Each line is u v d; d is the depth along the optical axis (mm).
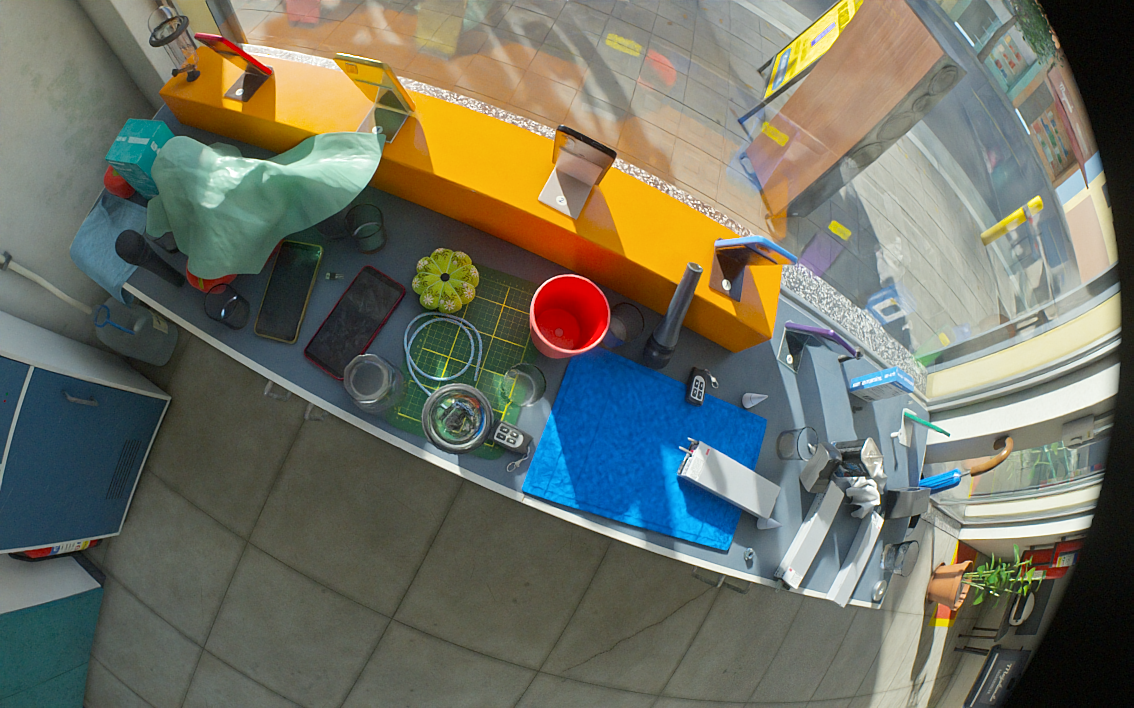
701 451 594
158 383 1223
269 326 675
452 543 1111
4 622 509
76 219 856
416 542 1113
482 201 632
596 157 490
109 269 711
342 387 660
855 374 645
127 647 984
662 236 598
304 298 685
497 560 1097
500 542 1110
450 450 503
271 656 1014
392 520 1129
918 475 573
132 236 539
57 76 601
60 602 754
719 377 654
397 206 732
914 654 766
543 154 631
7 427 567
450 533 1119
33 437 647
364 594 1074
